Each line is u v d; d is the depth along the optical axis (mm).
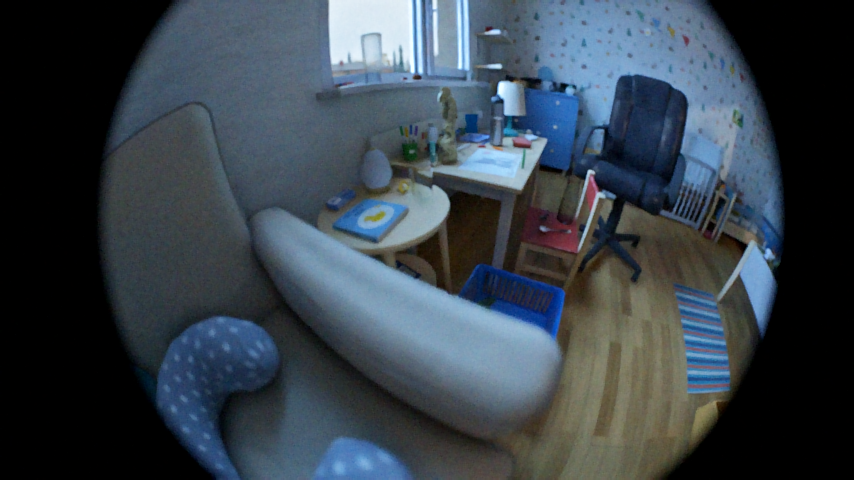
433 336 218
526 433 456
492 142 1106
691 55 834
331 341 305
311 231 391
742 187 908
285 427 198
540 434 443
